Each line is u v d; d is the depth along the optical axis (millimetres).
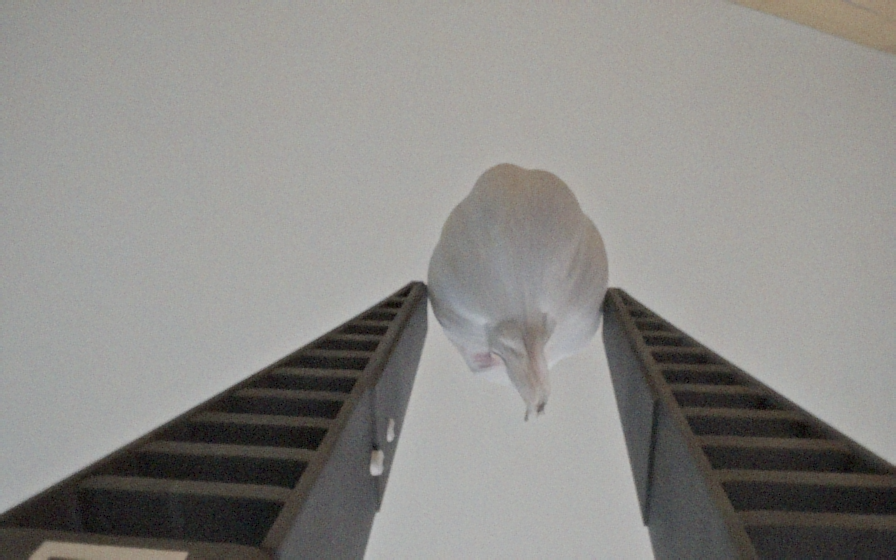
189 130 360
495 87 457
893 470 90
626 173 520
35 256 326
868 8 586
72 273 334
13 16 317
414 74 427
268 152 382
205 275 368
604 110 507
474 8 447
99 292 341
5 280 320
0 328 319
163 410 359
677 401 116
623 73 515
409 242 429
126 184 346
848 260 677
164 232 356
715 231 574
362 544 113
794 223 629
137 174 348
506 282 157
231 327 376
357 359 128
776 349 622
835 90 656
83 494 83
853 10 591
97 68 336
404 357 147
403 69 423
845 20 614
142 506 83
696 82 556
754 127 595
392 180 422
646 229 533
